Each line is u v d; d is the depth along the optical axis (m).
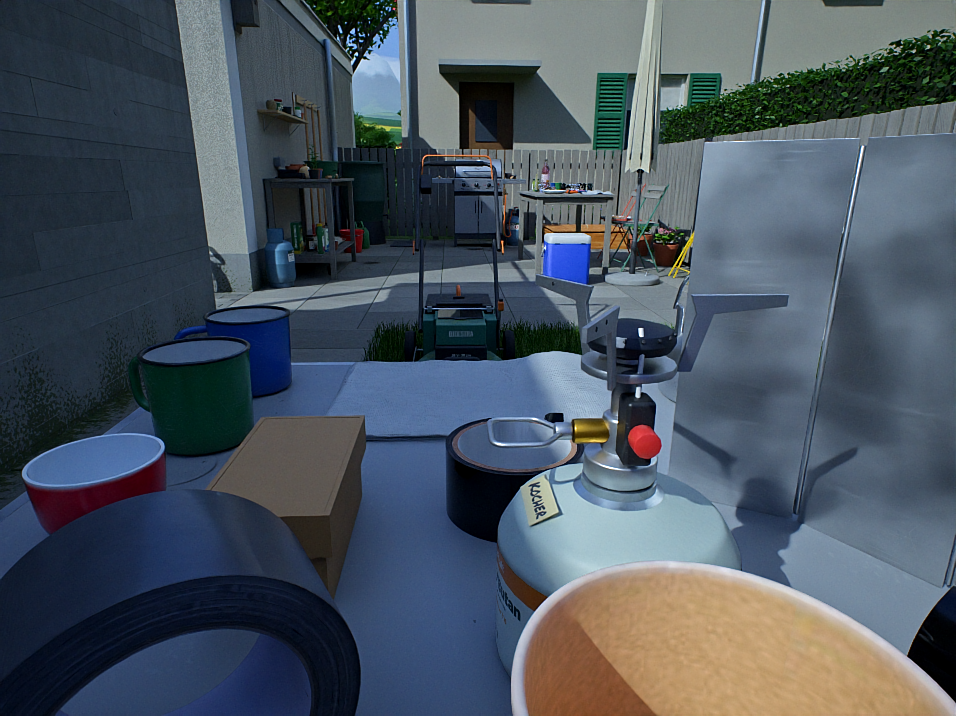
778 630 0.184
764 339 0.391
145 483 0.368
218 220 4.721
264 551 0.201
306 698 0.210
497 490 0.372
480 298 3.213
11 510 0.419
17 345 2.011
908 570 0.360
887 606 0.332
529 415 0.570
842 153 0.349
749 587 0.187
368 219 8.110
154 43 2.965
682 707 0.201
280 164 5.530
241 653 0.296
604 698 0.196
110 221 2.554
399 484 0.454
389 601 0.331
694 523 0.258
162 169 3.015
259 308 0.674
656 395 0.642
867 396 0.362
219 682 0.279
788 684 0.184
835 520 0.390
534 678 0.164
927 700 0.149
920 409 0.341
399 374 0.678
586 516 0.257
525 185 8.714
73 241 2.306
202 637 0.306
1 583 0.198
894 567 0.365
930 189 0.322
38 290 2.112
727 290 0.393
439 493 0.442
